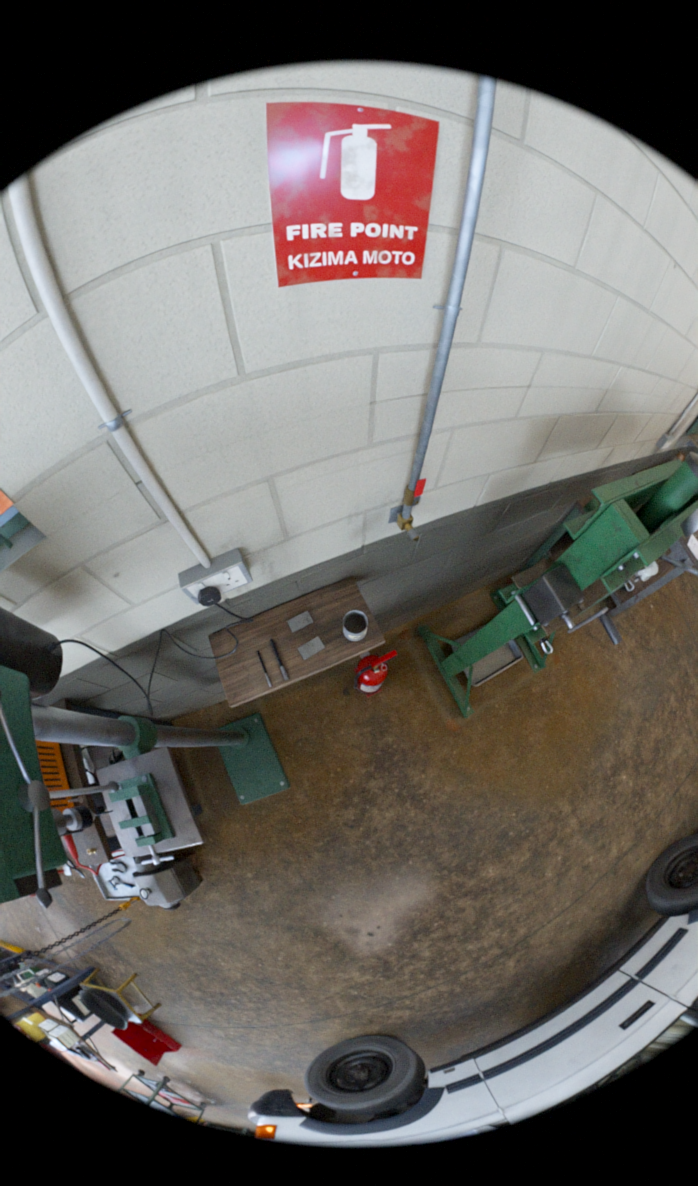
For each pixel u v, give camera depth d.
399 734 1.658
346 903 1.255
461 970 1.009
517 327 0.391
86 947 0.798
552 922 1.105
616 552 0.521
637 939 0.843
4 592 0.371
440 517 0.932
